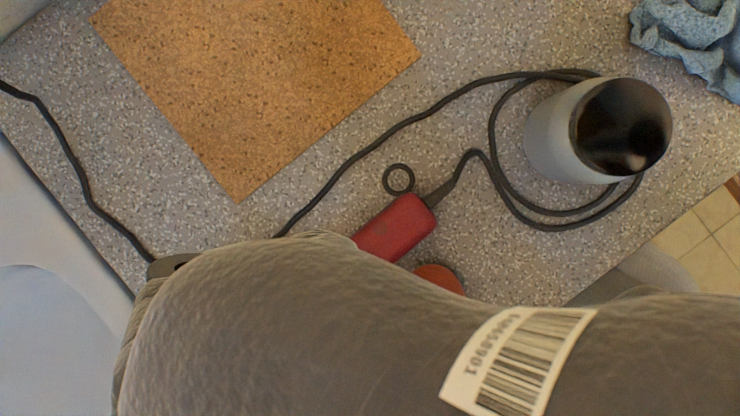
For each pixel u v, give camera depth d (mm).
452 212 562
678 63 549
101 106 563
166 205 568
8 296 708
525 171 558
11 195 591
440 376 55
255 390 61
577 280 563
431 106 556
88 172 567
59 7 558
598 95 408
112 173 567
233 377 62
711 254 1354
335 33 550
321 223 565
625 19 547
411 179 526
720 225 1350
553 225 560
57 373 742
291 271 66
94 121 564
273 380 60
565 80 543
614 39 548
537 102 554
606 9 547
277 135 558
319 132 556
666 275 1181
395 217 515
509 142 557
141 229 570
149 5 553
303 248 69
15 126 566
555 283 564
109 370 737
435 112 556
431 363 56
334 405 57
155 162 565
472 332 57
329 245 70
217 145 559
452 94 548
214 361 64
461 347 56
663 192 556
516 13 549
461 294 522
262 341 62
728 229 1350
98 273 594
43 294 724
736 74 525
